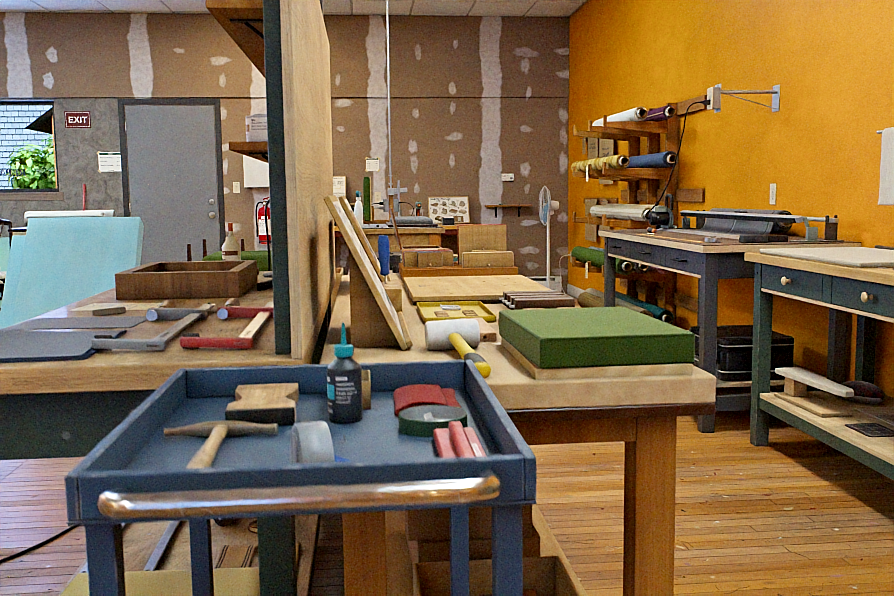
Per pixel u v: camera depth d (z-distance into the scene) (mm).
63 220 5954
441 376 1390
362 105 9549
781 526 2992
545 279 9966
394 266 4598
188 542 2339
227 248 2916
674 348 1455
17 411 1497
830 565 2677
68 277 5787
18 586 2597
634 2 7350
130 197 9416
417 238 6424
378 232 6360
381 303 1699
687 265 4298
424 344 1788
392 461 870
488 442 1095
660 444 1495
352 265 1748
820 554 2759
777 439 4040
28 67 9138
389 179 7720
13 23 9076
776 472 3567
